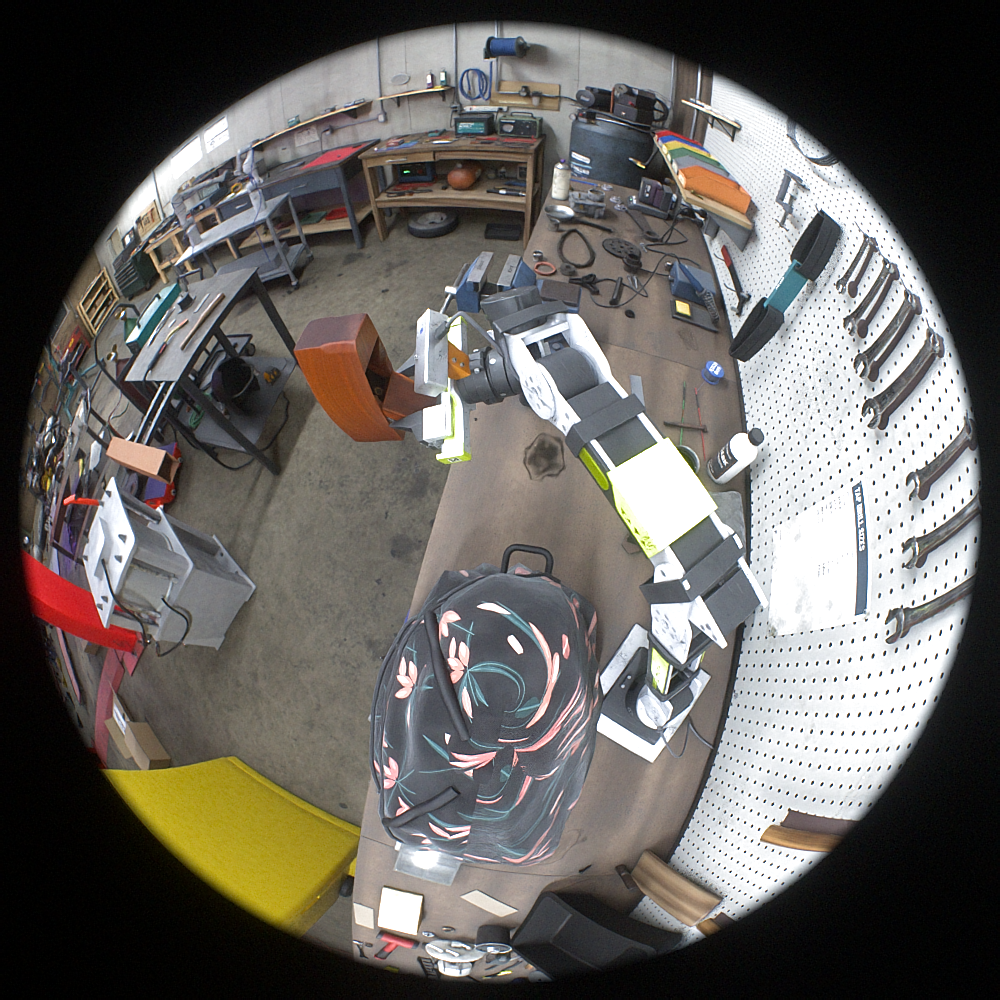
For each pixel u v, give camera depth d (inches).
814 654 14.99
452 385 16.10
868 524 12.84
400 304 86.79
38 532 54.34
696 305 38.06
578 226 43.27
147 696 51.69
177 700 53.12
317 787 50.40
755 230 25.39
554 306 13.58
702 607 10.42
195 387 42.24
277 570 64.52
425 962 9.92
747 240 27.82
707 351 35.42
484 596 17.15
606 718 23.79
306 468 71.53
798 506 20.48
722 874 9.95
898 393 9.29
